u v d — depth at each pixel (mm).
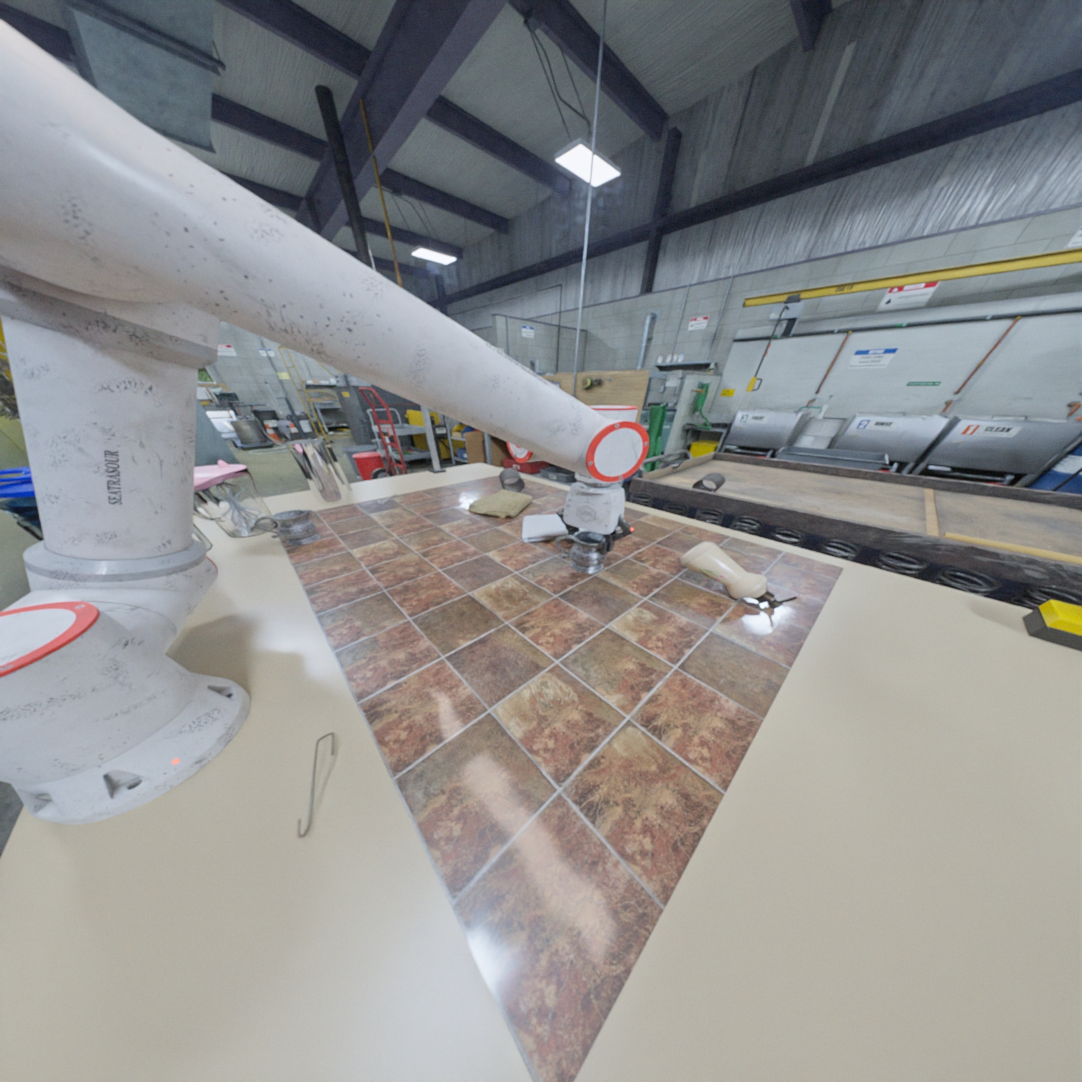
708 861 241
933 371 3243
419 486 1178
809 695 371
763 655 426
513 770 297
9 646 216
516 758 307
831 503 1037
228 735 321
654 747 316
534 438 279
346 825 261
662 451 5051
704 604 527
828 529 836
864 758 308
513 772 296
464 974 194
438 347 200
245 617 500
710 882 230
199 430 3954
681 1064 168
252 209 144
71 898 223
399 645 443
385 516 896
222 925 212
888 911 217
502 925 211
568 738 325
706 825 260
